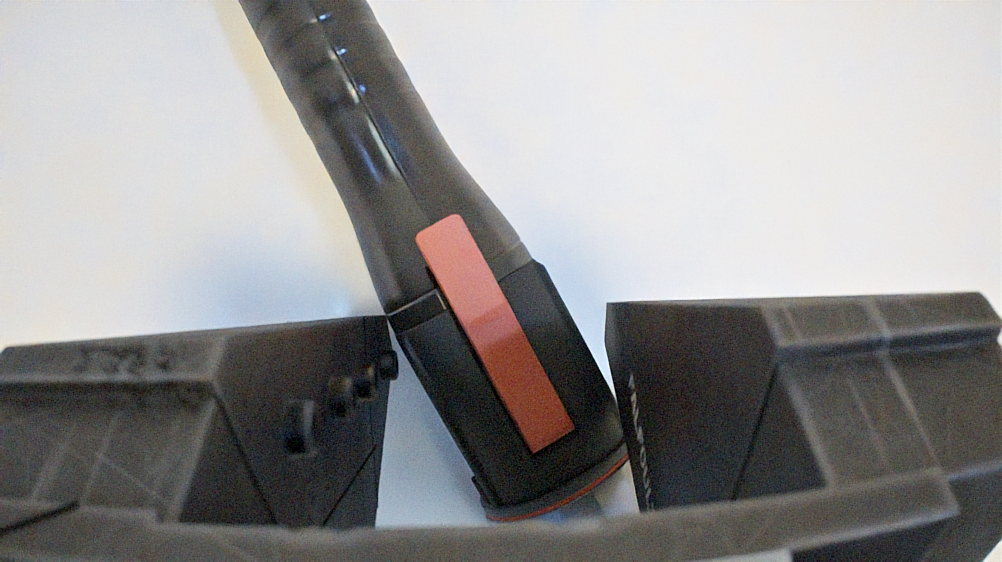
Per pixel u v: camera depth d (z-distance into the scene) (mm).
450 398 132
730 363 67
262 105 156
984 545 53
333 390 94
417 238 122
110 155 151
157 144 152
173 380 54
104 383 55
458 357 129
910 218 181
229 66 154
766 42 174
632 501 132
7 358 57
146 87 152
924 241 182
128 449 51
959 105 184
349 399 93
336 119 131
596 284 167
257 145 156
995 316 54
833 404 51
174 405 55
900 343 54
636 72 168
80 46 149
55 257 149
